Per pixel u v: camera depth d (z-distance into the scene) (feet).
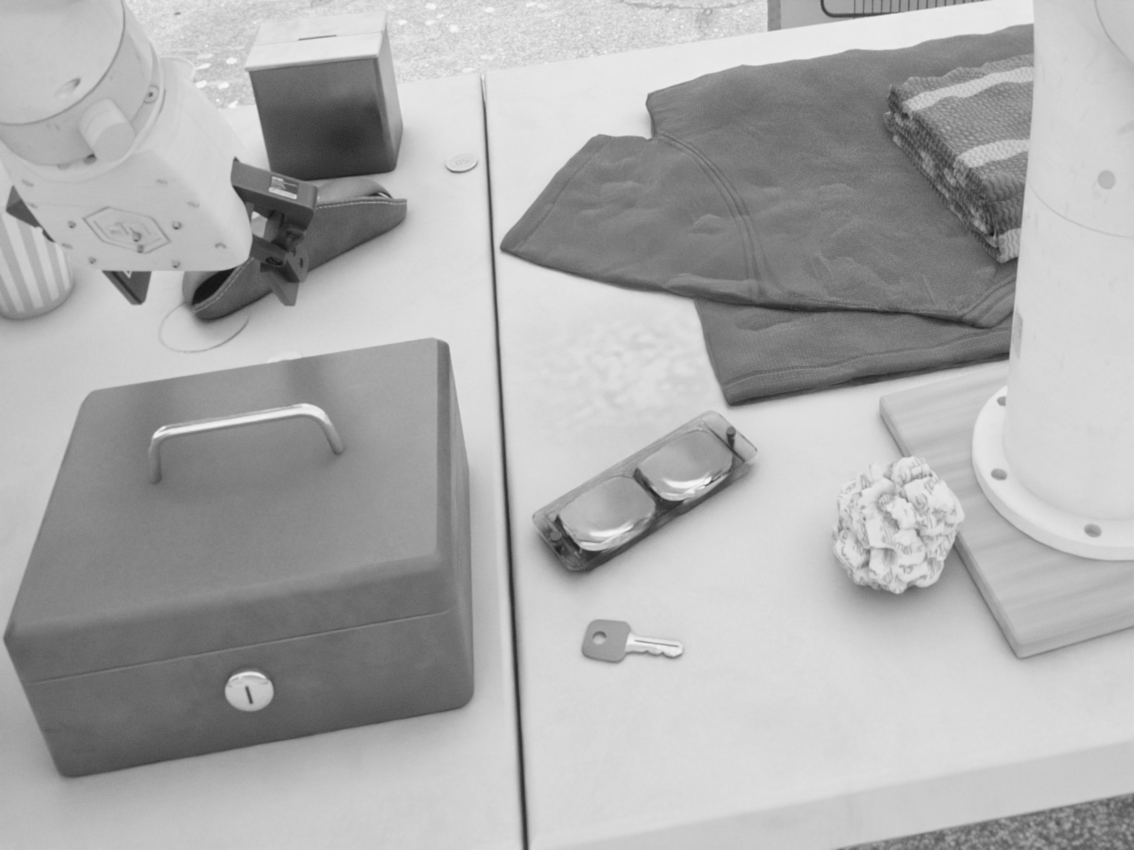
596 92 3.597
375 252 3.054
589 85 3.633
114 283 2.336
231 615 1.866
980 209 2.801
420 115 3.570
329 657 1.931
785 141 3.201
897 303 2.694
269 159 3.299
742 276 2.822
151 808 1.931
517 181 3.257
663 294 2.838
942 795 1.912
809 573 2.189
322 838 1.871
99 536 1.971
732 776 1.899
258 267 2.891
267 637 1.895
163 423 2.167
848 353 2.604
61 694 1.892
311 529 1.948
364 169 3.326
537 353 2.710
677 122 3.306
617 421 2.525
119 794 1.954
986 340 2.595
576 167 3.243
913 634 2.074
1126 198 1.859
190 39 10.310
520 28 10.003
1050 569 2.107
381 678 1.965
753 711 1.984
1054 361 2.049
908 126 3.093
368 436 2.103
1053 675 1.993
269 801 1.925
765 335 2.668
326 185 3.160
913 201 2.987
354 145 3.292
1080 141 1.872
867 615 2.110
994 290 2.707
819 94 3.303
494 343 2.768
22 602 1.877
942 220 2.928
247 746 2.004
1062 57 1.874
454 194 3.232
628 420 2.525
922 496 2.069
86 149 1.853
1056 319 2.016
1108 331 1.967
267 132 3.259
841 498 2.122
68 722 1.920
